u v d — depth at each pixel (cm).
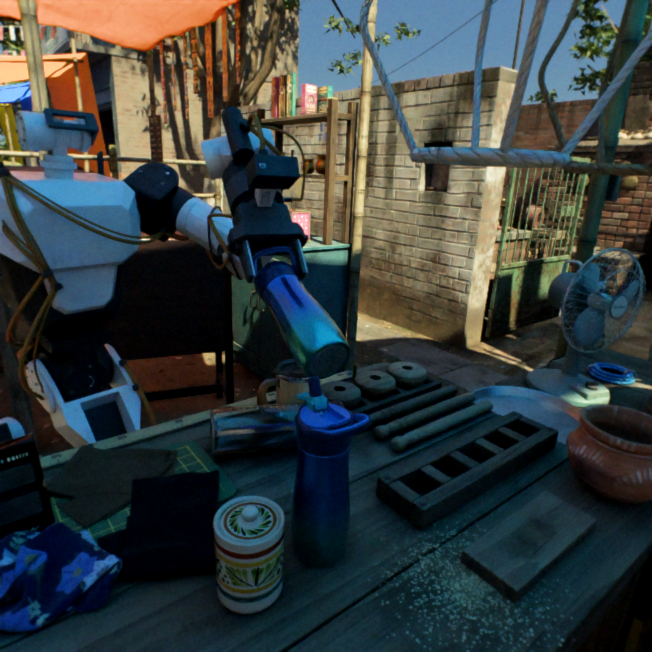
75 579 52.1
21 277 88.1
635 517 68.2
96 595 50.6
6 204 81.3
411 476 70.7
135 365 308.2
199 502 65.6
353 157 248.3
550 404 119.9
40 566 51.4
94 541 59.0
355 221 253.3
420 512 62.9
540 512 65.3
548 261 400.0
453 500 66.5
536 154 35.6
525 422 86.5
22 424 204.7
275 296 66.8
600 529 65.5
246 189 72.6
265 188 70.2
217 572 50.6
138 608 50.9
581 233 162.1
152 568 54.3
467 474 70.3
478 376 313.7
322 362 60.3
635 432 75.7
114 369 110.1
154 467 72.5
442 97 340.3
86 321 100.4
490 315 367.4
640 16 140.0
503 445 83.0
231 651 46.8
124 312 204.1
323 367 61.1
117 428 105.1
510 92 315.0
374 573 56.6
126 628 48.6
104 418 104.0
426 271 377.7
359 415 53.7
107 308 100.5
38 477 56.6
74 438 99.0
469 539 62.6
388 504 67.9
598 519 67.4
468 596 54.1
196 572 54.7
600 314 114.9
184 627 49.0
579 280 122.1
